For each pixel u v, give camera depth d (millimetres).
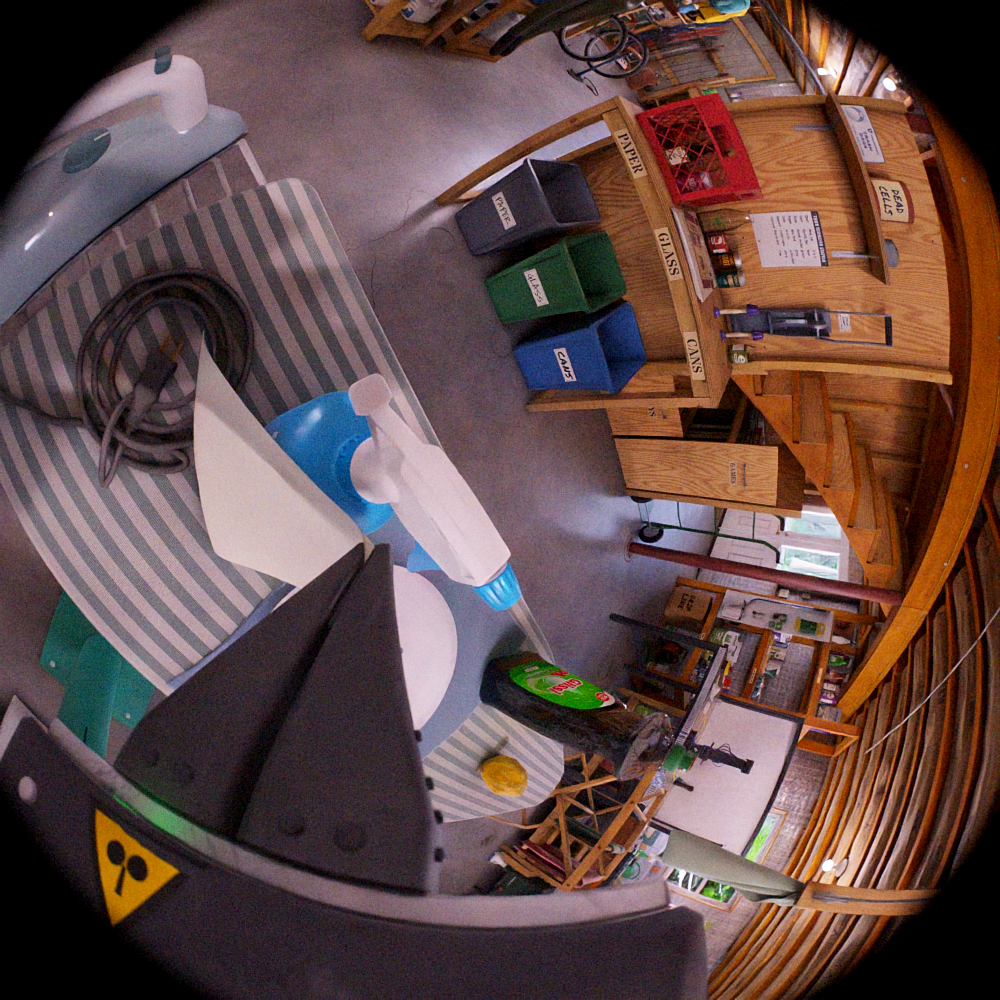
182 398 189
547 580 1997
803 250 828
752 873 502
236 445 150
